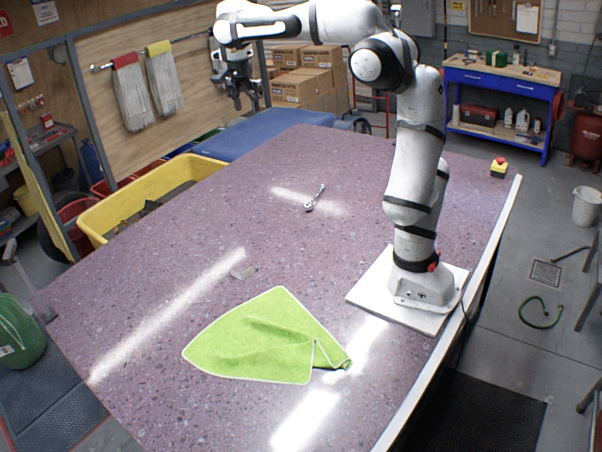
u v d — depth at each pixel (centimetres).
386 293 111.5
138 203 231.5
